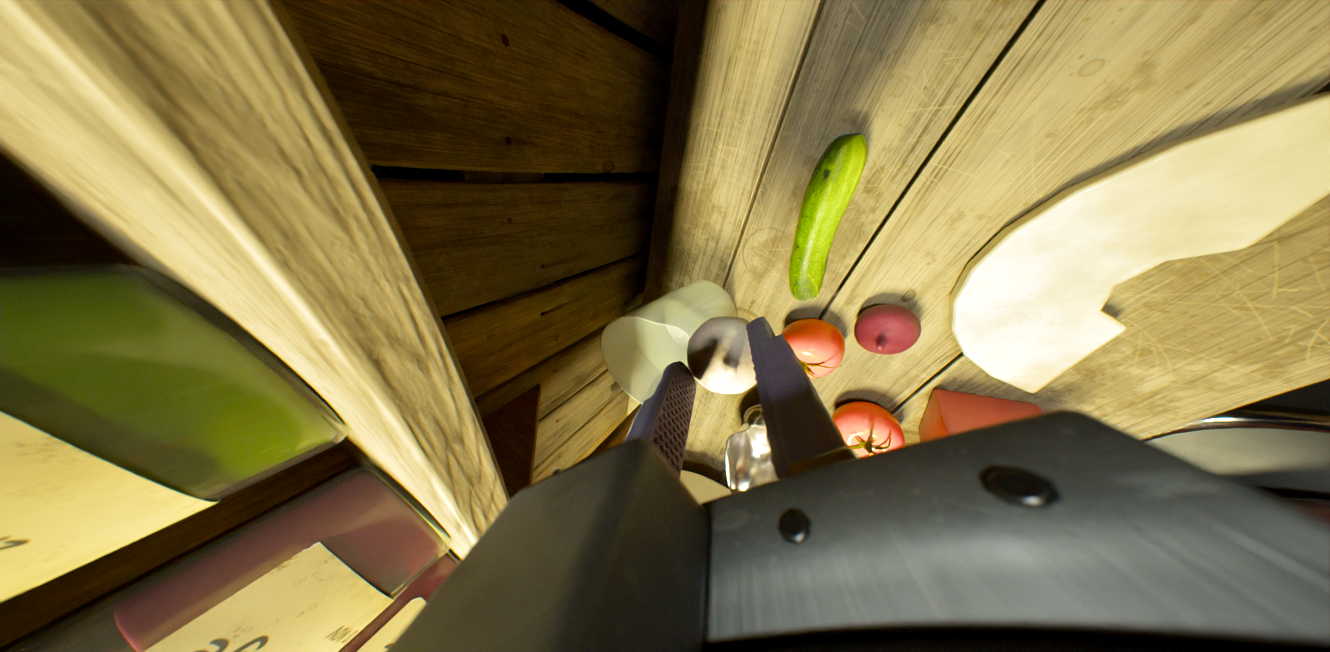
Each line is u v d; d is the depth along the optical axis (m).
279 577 0.151
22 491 0.094
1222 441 0.392
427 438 0.103
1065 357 0.296
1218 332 0.274
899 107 0.283
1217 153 0.225
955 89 0.267
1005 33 0.248
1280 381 0.276
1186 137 0.234
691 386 0.181
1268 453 0.380
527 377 0.432
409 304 0.080
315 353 0.083
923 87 0.273
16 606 0.209
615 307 0.548
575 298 0.440
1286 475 0.378
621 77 0.344
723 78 0.334
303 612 0.153
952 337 0.345
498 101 0.255
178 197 0.056
